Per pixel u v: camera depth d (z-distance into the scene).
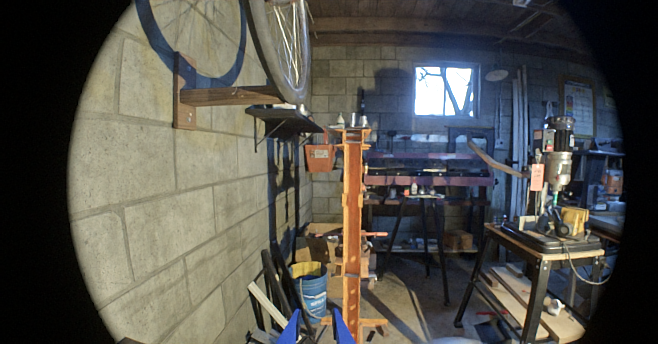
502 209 2.762
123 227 0.513
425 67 2.817
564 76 2.653
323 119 2.862
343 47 2.759
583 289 1.762
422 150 2.852
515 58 2.676
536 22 2.085
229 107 1.010
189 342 0.723
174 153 0.696
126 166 0.519
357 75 2.788
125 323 0.480
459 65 2.786
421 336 1.589
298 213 2.285
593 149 1.248
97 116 0.432
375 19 2.408
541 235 1.081
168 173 0.667
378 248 2.594
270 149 1.522
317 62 2.791
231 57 0.998
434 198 1.994
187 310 0.731
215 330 0.886
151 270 0.592
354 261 1.245
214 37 0.857
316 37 2.740
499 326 1.625
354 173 1.194
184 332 0.705
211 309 0.870
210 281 0.875
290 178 1.992
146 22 0.528
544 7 1.748
